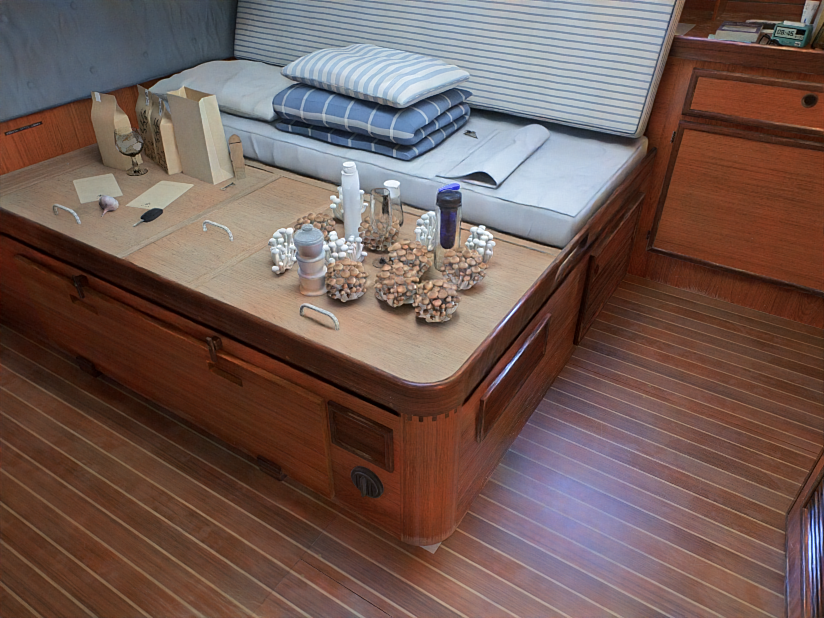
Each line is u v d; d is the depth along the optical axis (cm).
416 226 192.4
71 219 195.2
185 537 157.3
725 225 225.0
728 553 154.2
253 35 272.3
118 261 162.5
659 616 141.5
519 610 142.2
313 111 207.7
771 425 188.5
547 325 168.7
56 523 160.9
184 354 163.9
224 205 203.6
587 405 194.9
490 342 135.9
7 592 146.3
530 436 184.4
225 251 180.1
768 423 189.2
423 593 145.4
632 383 203.1
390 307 157.8
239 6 274.1
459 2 223.7
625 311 235.1
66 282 180.3
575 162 201.3
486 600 144.1
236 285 165.8
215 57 277.0
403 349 144.4
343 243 165.9
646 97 200.3
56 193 209.9
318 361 136.3
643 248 247.3
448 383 125.3
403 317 154.4
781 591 146.6
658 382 203.5
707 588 146.9
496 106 225.0
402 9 235.7
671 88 213.2
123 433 185.4
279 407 151.2
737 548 155.3
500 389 151.2
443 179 192.5
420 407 127.1
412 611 142.0
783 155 204.5
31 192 210.3
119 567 150.9
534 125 216.6
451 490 146.7
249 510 163.6
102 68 235.5
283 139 220.0
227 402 164.6
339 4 248.5
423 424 130.0
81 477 172.5
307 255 155.4
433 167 198.4
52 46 218.2
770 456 178.9
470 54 225.2
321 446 149.8
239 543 155.9
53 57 219.5
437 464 138.2
